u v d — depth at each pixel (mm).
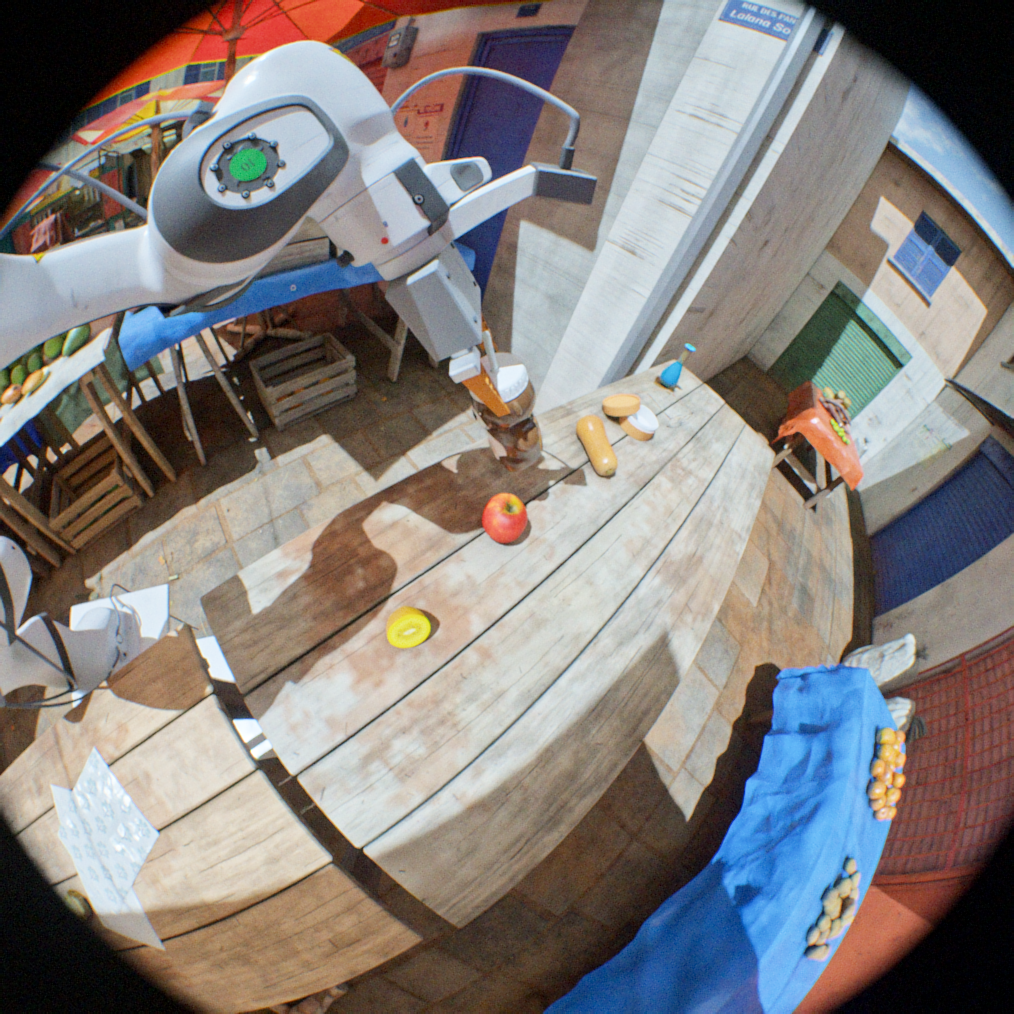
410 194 144
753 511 744
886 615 1870
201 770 224
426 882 225
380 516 458
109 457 834
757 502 774
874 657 1295
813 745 696
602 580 504
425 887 221
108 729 177
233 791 229
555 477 592
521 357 1743
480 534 499
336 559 406
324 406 1507
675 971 264
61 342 348
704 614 525
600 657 436
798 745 755
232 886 146
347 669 341
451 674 374
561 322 1449
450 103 944
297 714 293
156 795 170
